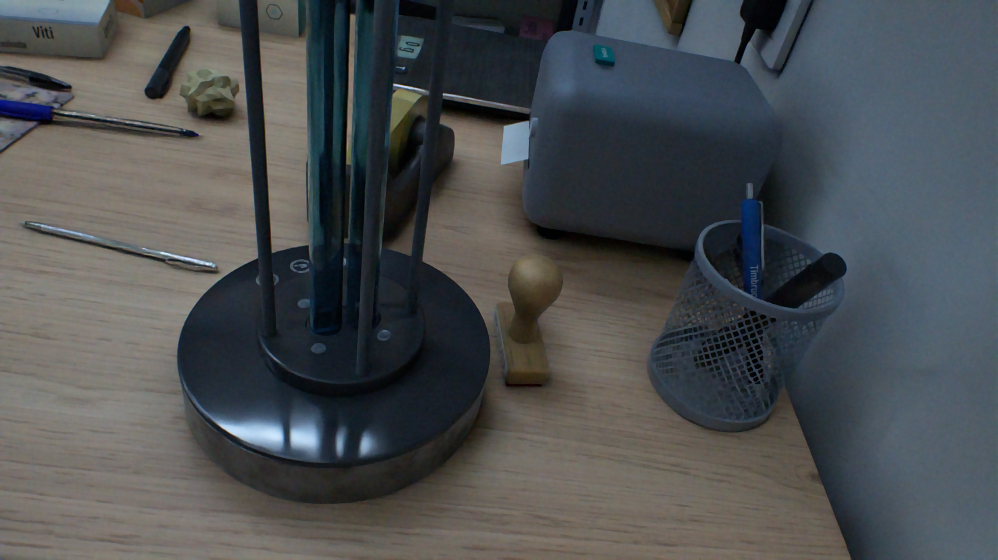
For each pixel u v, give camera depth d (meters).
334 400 0.325
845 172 0.449
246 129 0.571
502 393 0.393
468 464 0.351
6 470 0.305
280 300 0.354
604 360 0.429
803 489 0.377
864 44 0.450
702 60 0.519
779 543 0.347
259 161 0.271
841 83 0.471
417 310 0.367
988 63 0.336
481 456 0.356
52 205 0.451
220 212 0.477
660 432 0.391
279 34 0.738
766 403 0.421
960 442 0.316
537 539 0.325
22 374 0.345
